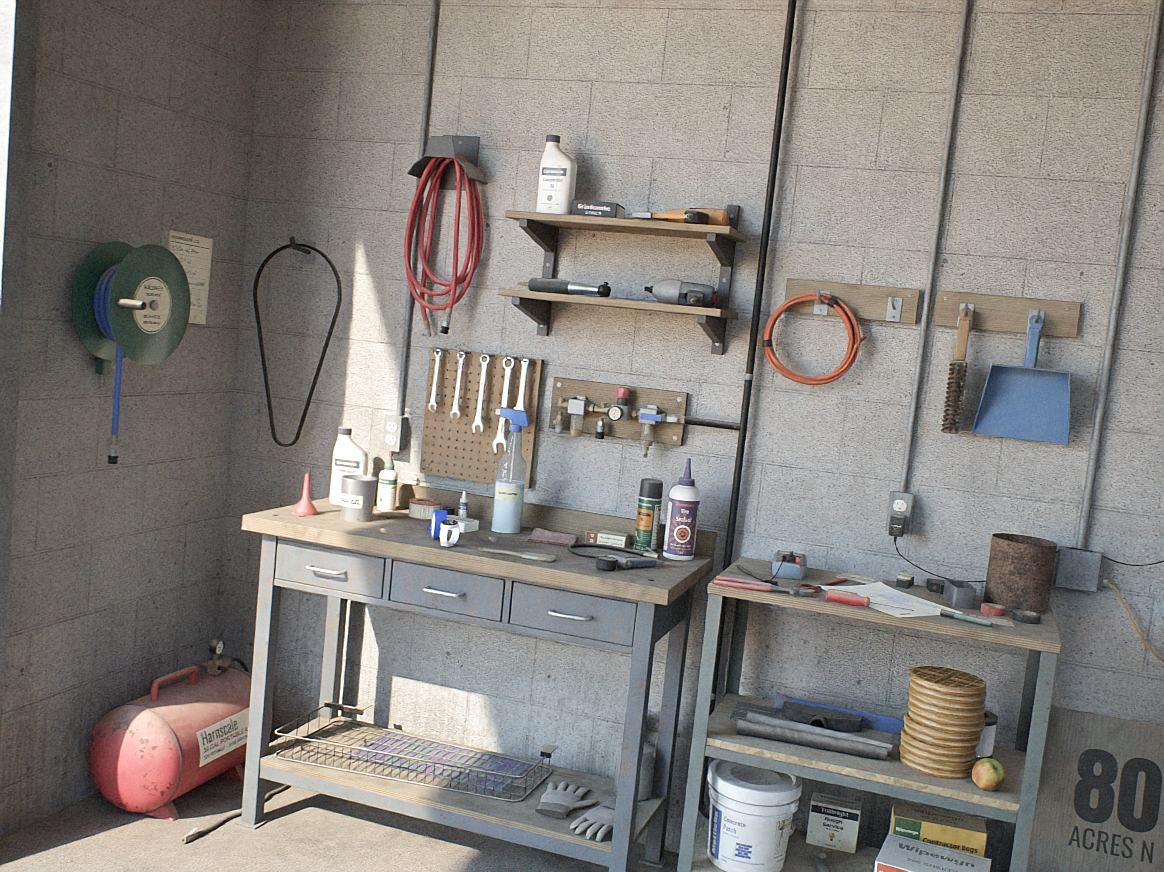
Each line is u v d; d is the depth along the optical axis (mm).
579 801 3133
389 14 3492
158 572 3507
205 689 3408
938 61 3003
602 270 3328
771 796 2819
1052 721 2994
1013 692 3041
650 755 3210
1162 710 2929
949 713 2709
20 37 2667
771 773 2960
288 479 3707
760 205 3172
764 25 3139
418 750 3407
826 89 3098
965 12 2956
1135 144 2853
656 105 3248
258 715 3227
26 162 2729
